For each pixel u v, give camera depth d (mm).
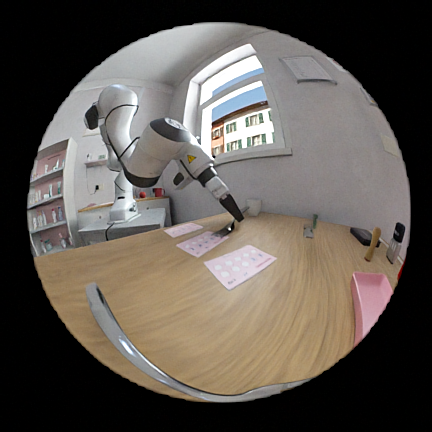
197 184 824
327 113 164
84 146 424
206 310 65
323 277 74
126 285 72
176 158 234
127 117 146
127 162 178
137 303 57
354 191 188
